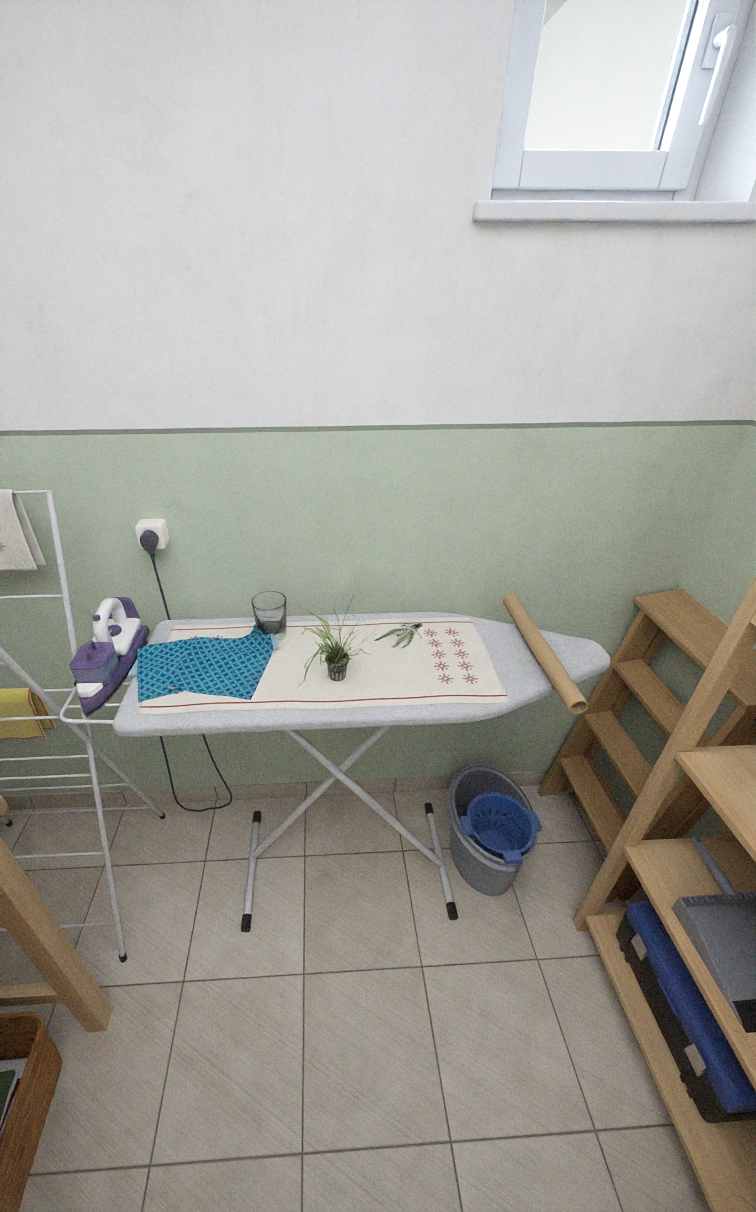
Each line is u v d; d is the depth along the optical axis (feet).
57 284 3.077
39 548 3.780
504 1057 3.968
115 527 3.977
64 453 3.639
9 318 3.162
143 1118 3.681
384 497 3.959
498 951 4.599
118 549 4.085
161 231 2.961
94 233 2.950
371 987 4.365
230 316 3.220
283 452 3.720
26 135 2.703
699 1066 3.399
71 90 2.618
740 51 3.052
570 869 5.242
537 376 3.521
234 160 2.804
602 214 2.971
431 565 4.326
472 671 3.621
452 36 2.584
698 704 3.119
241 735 5.368
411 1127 3.639
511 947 4.627
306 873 5.212
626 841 3.911
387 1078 3.864
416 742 5.580
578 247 3.115
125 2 2.460
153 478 3.776
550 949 4.612
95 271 3.051
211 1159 3.511
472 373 3.487
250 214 2.940
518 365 3.474
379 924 4.796
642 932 4.009
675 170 3.300
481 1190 3.385
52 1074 3.762
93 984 3.907
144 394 3.449
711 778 3.139
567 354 3.452
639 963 4.066
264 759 5.601
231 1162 3.496
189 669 3.606
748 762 3.244
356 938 4.693
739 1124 3.423
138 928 4.769
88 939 4.690
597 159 3.247
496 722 5.469
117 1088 3.818
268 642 3.813
